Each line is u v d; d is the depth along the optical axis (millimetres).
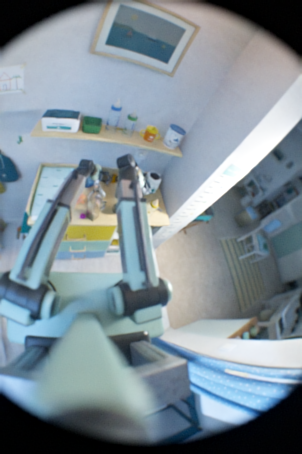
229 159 640
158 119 787
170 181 1116
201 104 712
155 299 377
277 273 2833
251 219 2655
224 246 2457
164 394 183
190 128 870
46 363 72
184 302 1701
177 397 183
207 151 755
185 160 942
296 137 2262
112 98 622
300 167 2334
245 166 700
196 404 578
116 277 537
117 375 67
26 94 443
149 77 549
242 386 284
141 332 459
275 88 326
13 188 960
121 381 60
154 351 329
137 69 502
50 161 875
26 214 1147
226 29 281
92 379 59
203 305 1765
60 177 861
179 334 1169
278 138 515
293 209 2610
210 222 2618
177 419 570
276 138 516
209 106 694
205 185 812
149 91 620
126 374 72
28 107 509
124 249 413
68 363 78
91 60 416
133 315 363
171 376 212
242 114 514
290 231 2718
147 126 747
